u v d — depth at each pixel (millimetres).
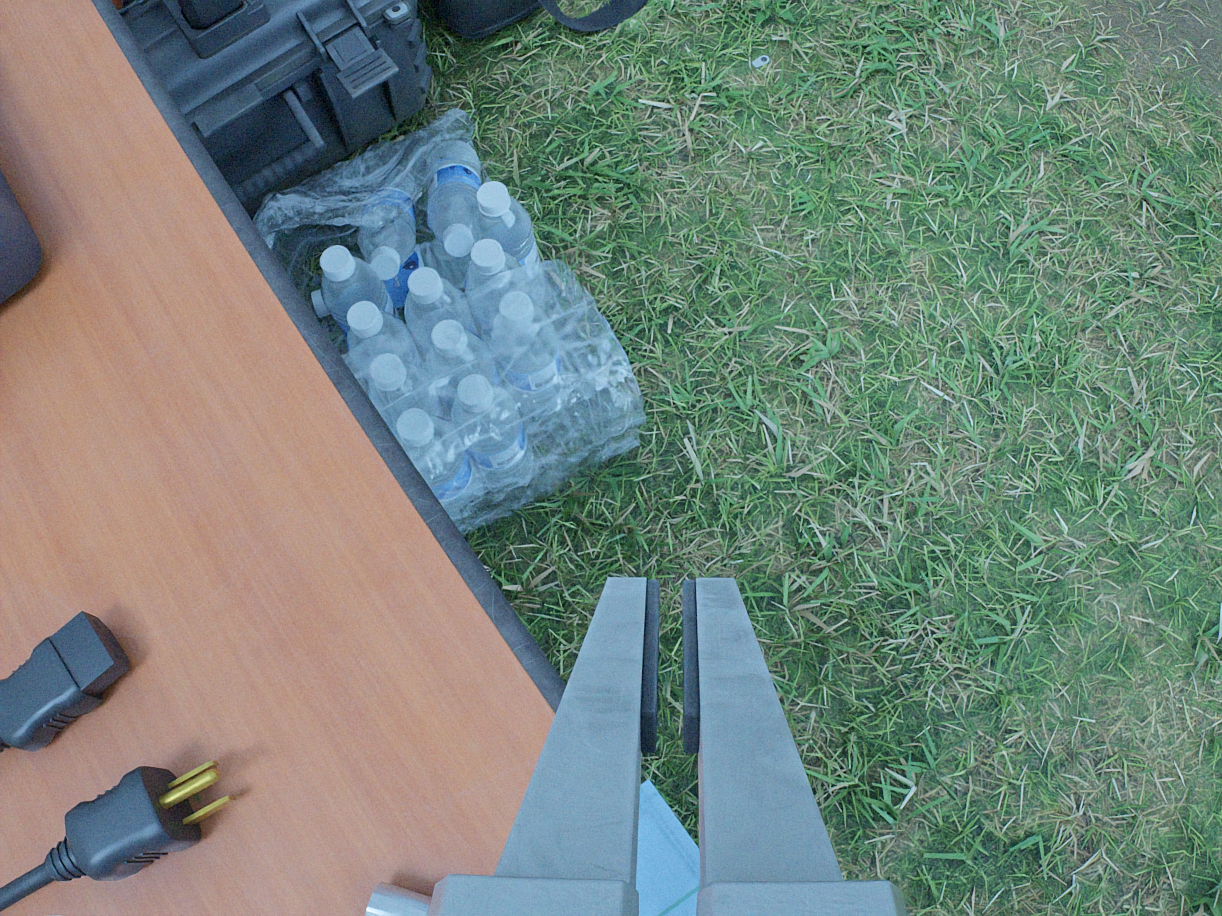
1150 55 1295
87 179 425
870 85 1287
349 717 342
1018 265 1187
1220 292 1172
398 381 982
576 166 1284
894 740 1031
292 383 385
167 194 418
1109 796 985
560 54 1346
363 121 1236
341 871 325
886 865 990
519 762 334
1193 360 1145
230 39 991
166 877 327
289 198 1275
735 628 147
